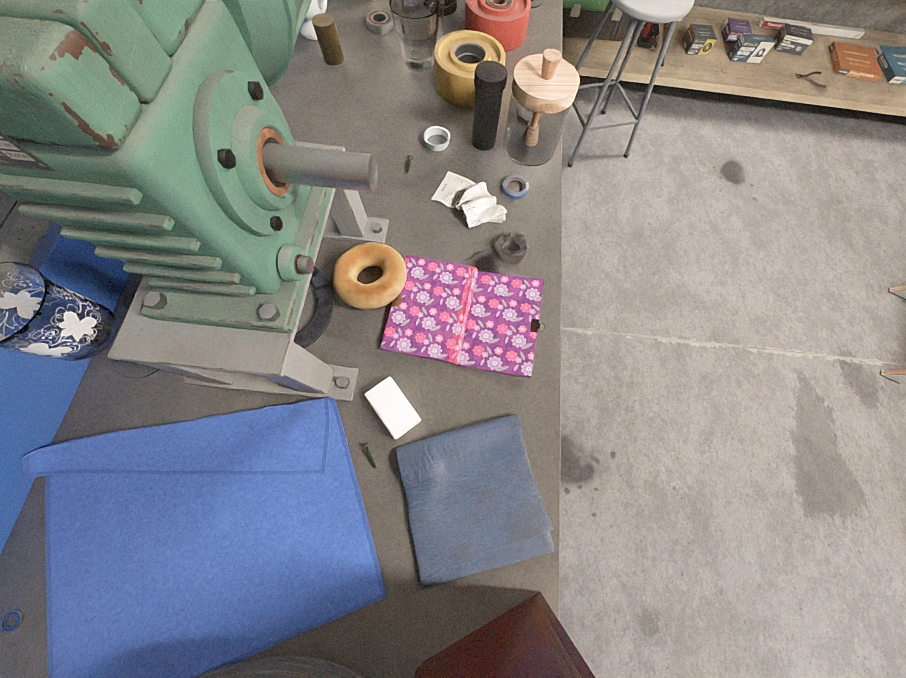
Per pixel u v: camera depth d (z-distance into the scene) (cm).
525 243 48.4
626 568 116.8
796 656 110.9
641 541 119.7
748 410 136.8
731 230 165.4
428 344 43.6
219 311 29.5
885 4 186.8
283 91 58.1
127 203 17.4
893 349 148.9
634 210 166.3
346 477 39.1
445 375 43.6
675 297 151.9
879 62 185.6
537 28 66.8
